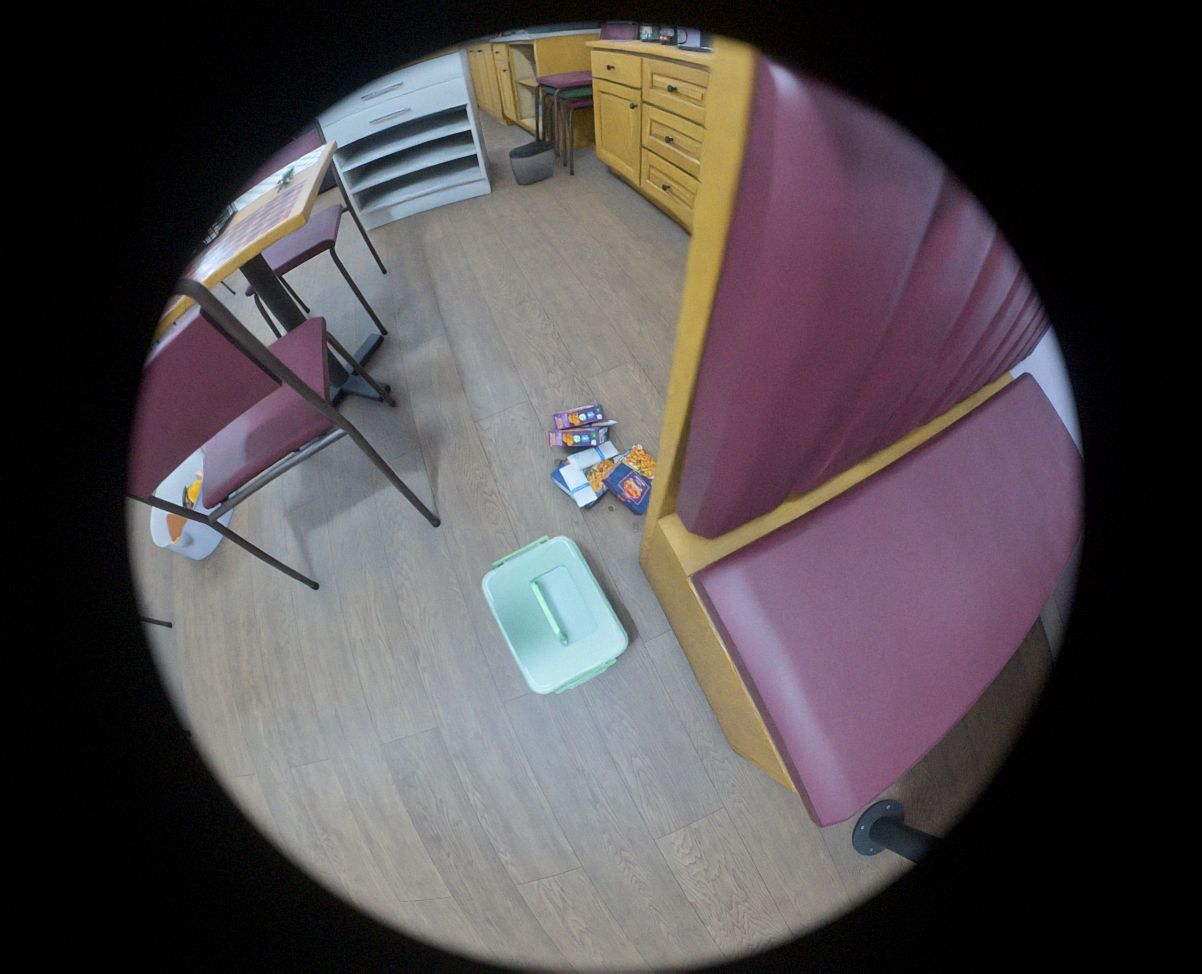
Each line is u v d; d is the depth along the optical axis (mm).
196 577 969
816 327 206
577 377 1205
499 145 2162
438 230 1641
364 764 776
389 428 1160
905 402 420
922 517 525
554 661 731
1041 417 609
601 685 864
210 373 364
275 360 439
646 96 1066
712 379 286
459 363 1251
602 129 1493
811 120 105
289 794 715
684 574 592
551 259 1466
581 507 1036
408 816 727
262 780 720
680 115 1023
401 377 1242
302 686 849
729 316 229
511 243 1535
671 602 779
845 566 504
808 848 667
